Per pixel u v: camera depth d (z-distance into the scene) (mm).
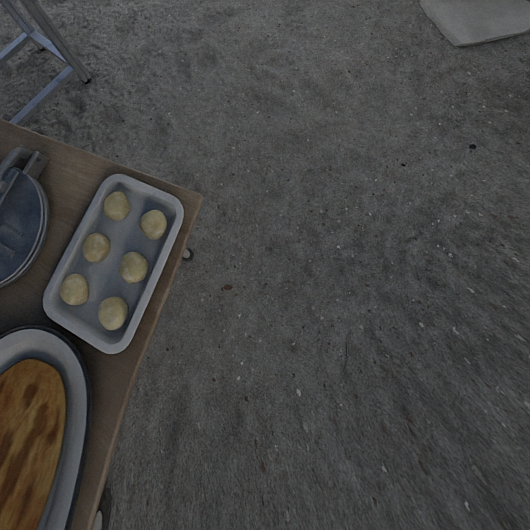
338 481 879
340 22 1577
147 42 1682
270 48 1558
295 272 1087
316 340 978
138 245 523
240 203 1225
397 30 1510
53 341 455
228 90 1474
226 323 1038
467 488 880
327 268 1077
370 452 889
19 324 487
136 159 1369
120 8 1832
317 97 1398
